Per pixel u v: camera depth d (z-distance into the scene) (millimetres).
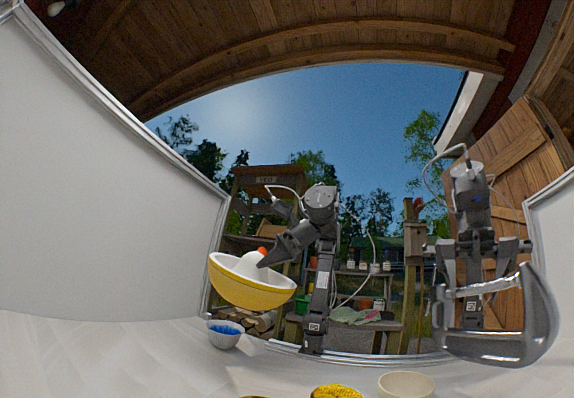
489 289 107
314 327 433
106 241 311
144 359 212
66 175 212
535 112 347
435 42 641
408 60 716
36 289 111
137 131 370
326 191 376
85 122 240
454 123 1052
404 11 550
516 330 57
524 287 64
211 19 712
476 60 546
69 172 219
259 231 1613
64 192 209
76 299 201
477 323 296
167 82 1012
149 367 196
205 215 691
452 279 157
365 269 1307
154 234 463
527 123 402
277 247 358
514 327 323
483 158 773
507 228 555
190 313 564
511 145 526
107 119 296
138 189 412
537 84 281
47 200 169
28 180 123
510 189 557
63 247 198
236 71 1001
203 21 717
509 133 540
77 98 204
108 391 86
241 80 1012
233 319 1207
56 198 190
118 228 349
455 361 262
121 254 350
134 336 273
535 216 320
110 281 304
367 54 774
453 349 121
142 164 420
